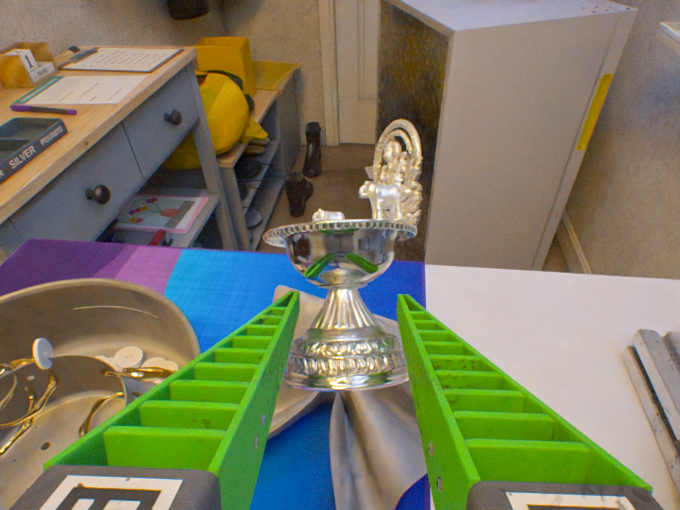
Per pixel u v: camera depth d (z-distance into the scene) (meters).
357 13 1.941
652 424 0.359
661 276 1.034
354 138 2.338
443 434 0.085
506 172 1.192
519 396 0.093
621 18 0.990
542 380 0.398
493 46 0.951
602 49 1.028
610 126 1.380
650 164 1.145
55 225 0.687
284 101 1.944
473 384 0.103
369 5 1.918
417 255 1.461
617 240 1.290
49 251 0.558
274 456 0.353
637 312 0.453
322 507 0.324
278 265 0.524
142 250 0.553
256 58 2.129
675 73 1.063
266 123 1.882
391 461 0.311
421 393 0.111
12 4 0.950
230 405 0.087
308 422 0.374
